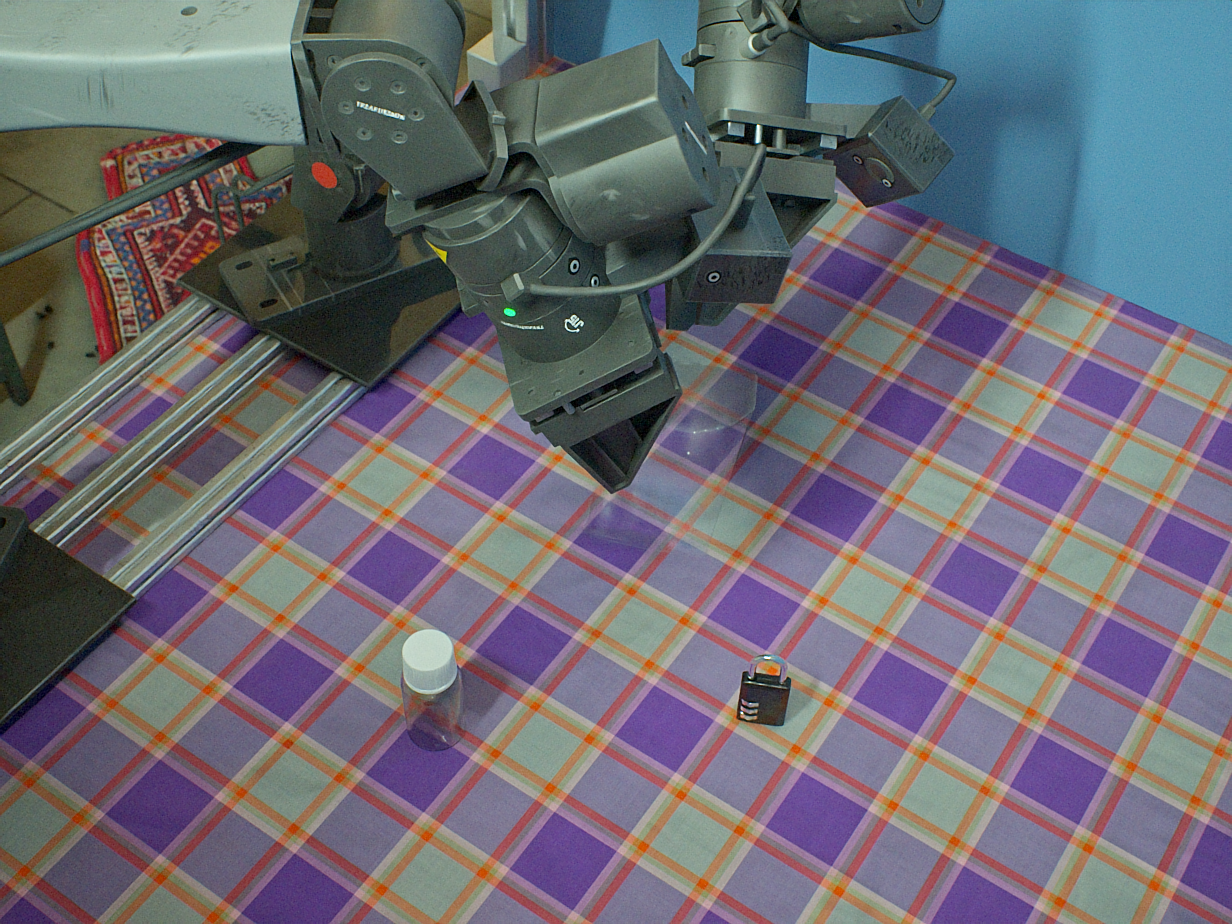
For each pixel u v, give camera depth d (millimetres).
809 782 949
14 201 2474
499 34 1389
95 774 942
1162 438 1140
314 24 649
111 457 1079
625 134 648
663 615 1028
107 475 1073
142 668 992
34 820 921
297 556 1052
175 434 1097
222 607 1024
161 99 632
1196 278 1184
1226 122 1090
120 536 1060
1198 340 1208
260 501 1082
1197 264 1176
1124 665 1010
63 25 632
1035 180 1212
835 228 1284
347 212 1144
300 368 1166
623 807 936
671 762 956
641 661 1004
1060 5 1106
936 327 1210
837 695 990
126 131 2596
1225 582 1056
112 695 978
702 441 1128
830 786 948
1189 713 988
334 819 926
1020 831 931
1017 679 1001
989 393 1166
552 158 658
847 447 1127
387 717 972
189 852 910
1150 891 908
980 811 939
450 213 685
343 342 1148
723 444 1127
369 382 1122
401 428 1129
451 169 649
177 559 1042
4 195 2483
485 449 1118
